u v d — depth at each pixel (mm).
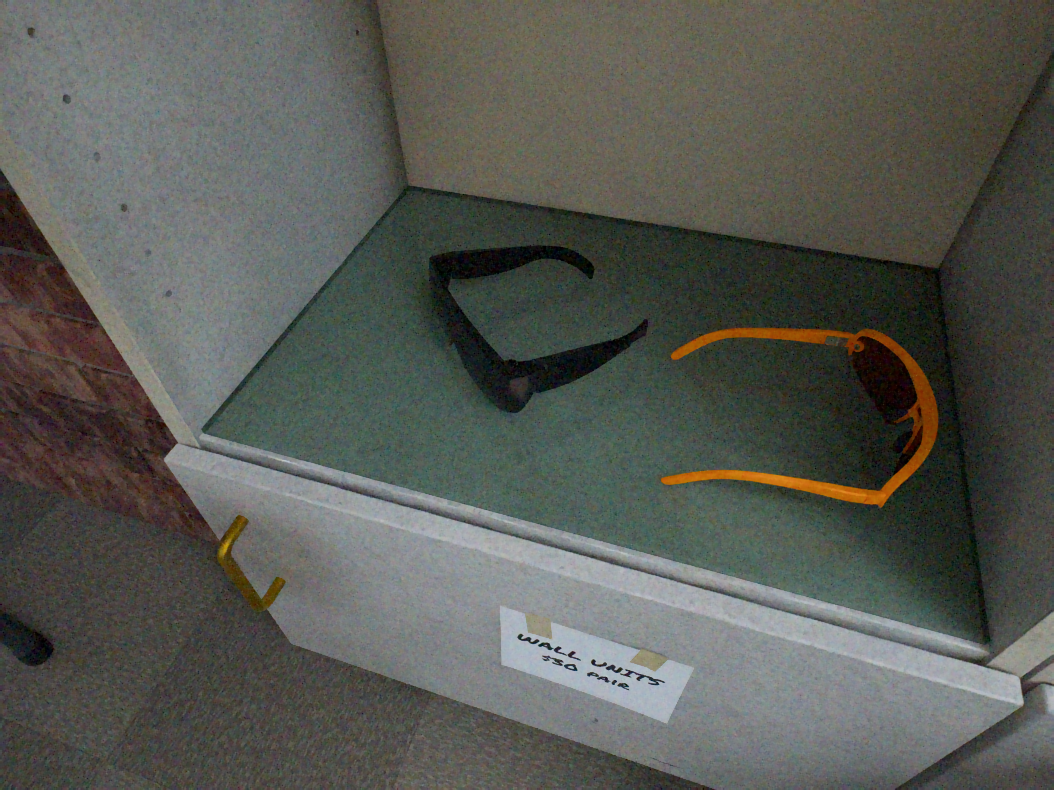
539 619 475
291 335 572
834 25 503
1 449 889
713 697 481
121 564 877
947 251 597
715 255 636
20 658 768
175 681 772
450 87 635
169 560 879
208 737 730
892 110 531
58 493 945
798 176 591
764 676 432
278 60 493
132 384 645
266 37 476
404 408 512
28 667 787
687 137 598
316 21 525
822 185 590
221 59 441
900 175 564
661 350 549
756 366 534
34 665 784
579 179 661
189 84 421
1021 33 471
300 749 720
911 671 375
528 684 584
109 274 395
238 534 511
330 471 473
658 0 528
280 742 725
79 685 772
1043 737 378
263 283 532
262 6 466
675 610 407
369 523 456
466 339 492
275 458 483
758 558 419
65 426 766
